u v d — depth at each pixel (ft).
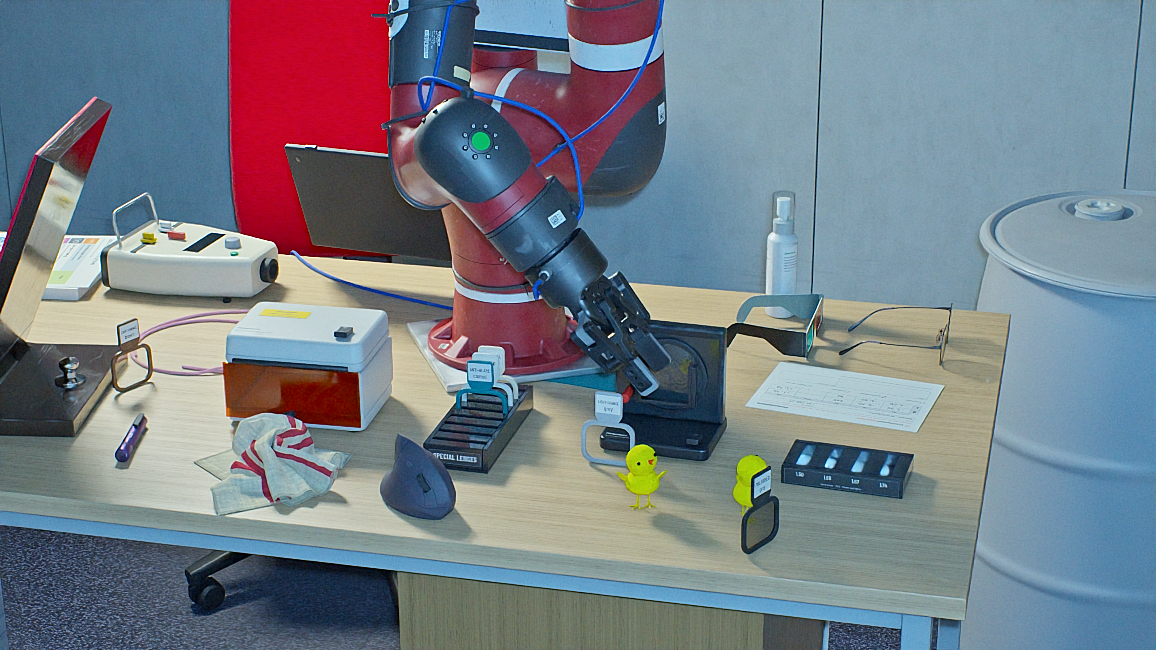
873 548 7.194
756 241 14.117
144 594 11.830
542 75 8.019
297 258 9.935
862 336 8.988
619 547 7.210
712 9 13.612
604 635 7.710
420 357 8.796
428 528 7.349
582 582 7.338
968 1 13.197
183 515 7.485
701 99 13.850
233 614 11.614
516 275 8.506
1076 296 9.653
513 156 6.764
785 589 7.009
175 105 14.796
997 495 10.243
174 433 8.100
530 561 7.208
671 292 9.490
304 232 12.342
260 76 12.220
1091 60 13.146
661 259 14.330
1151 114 13.177
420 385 8.521
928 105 13.499
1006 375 10.021
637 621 7.655
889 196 13.781
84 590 11.876
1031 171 13.493
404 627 7.905
